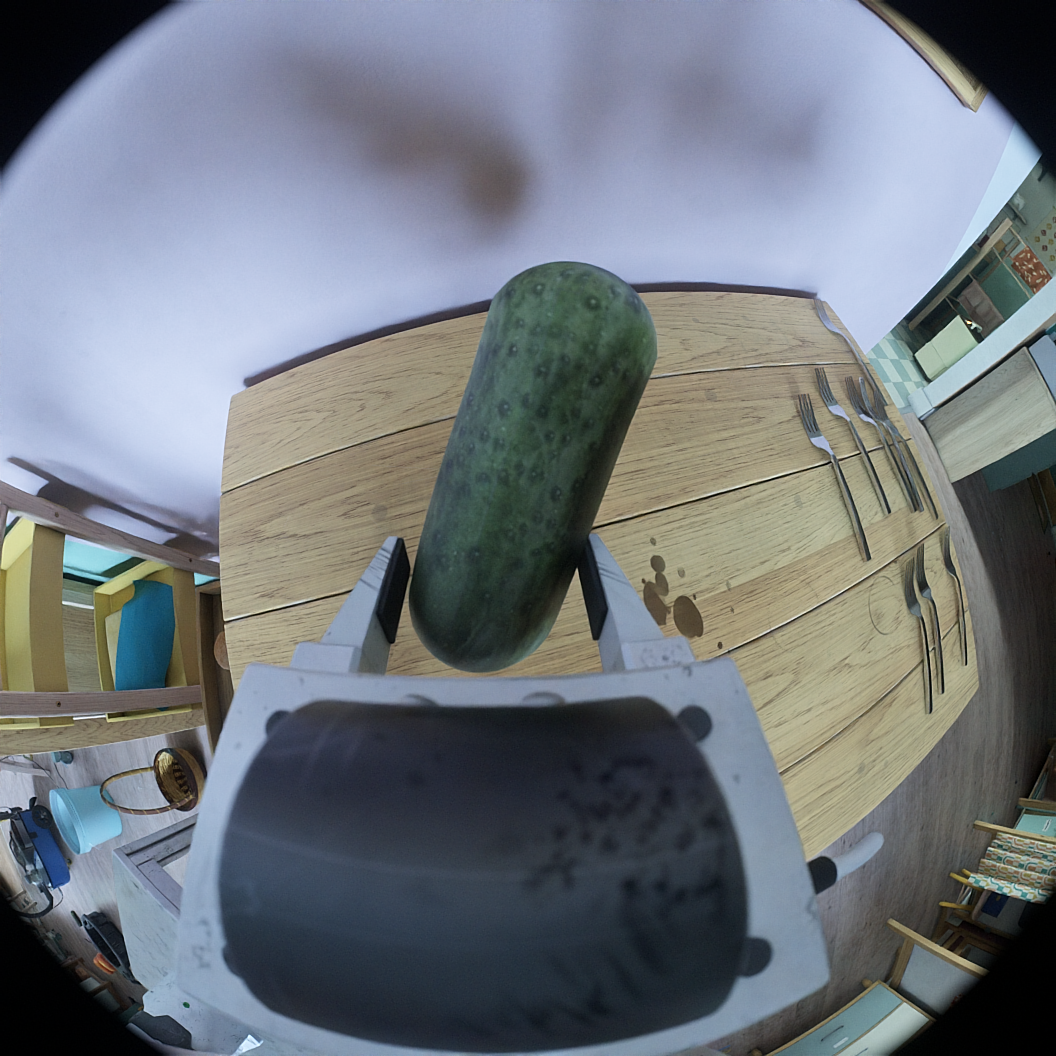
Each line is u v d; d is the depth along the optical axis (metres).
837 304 0.403
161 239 0.131
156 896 0.146
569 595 0.249
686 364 0.307
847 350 0.335
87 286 0.113
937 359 1.194
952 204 0.144
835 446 0.290
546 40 0.096
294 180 0.152
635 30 0.085
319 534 0.257
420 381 0.295
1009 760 0.662
